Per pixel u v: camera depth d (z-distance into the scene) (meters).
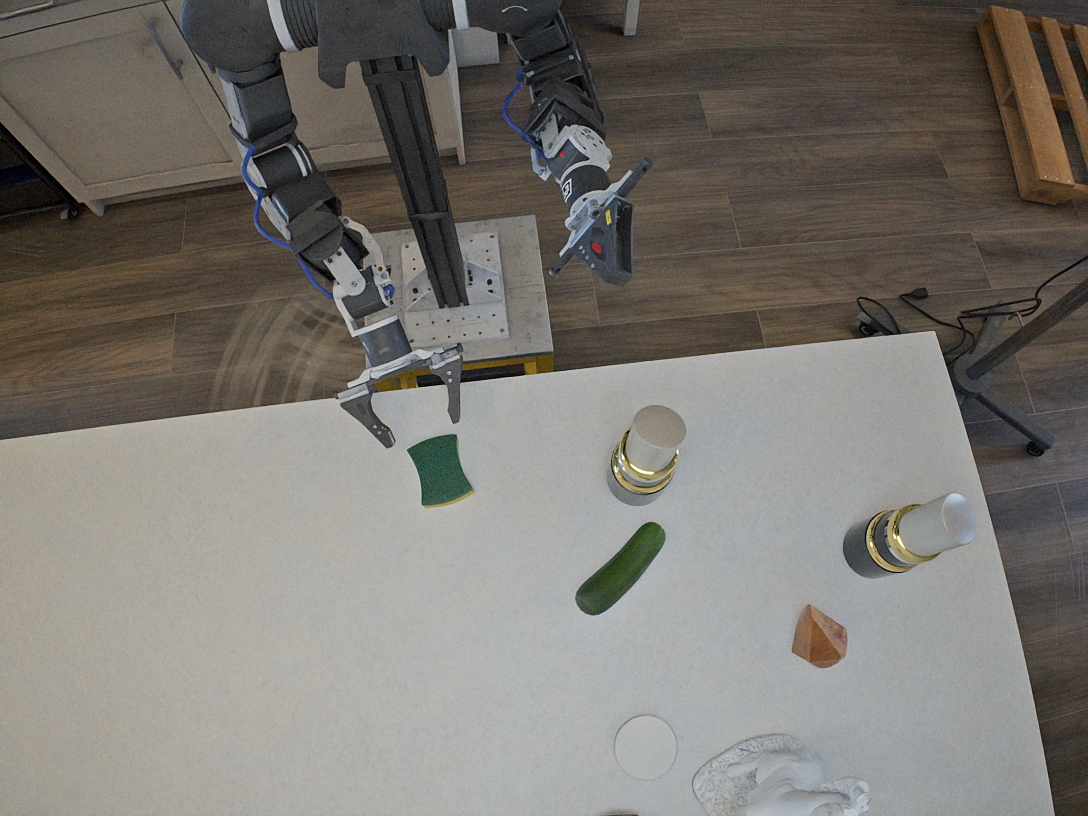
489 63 2.169
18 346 1.860
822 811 0.561
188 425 0.955
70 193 1.851
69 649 0.854
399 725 0.830
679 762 0.815
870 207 1.994
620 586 0.839
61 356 1.848
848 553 0.867
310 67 1.598
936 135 2.089
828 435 0.947
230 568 0.891
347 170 2.037
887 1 2.292
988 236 1.966
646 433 0.697
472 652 0.858
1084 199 1.955
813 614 0.796
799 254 1.939
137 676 0.845
